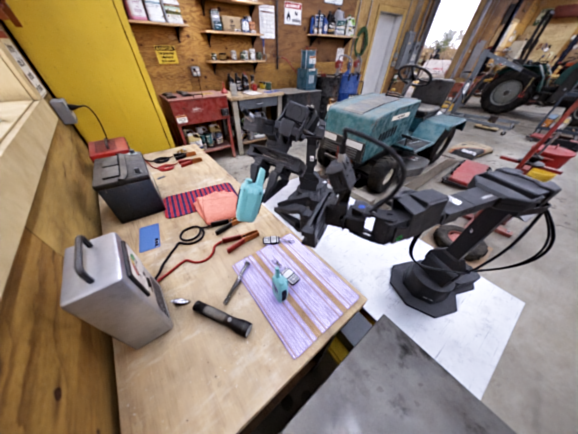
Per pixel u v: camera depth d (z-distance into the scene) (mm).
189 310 535
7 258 313
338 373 437
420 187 2697
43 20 934
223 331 497
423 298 638
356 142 1726
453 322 605
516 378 1137
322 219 342
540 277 1648
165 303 533
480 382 498
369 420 383
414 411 394
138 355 456
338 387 419
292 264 650
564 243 1947
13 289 320
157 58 2531
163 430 369
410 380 431
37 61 982
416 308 627
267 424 978
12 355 273
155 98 1329
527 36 10398
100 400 378
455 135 4385
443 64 9224
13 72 735
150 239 727
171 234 749
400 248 827
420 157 2381
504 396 1077
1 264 298
